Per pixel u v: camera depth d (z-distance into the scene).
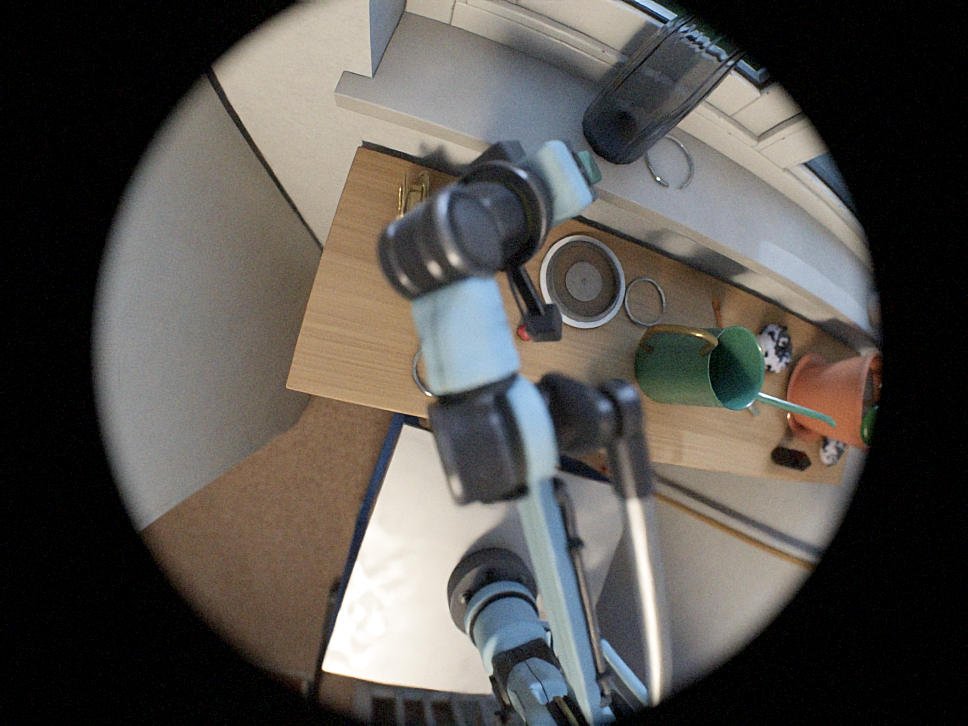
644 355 0.468
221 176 0.402
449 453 0.144
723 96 0.339
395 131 0.385
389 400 0.405
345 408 1.289
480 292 0.155
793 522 0.783
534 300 0.247
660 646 0.151
